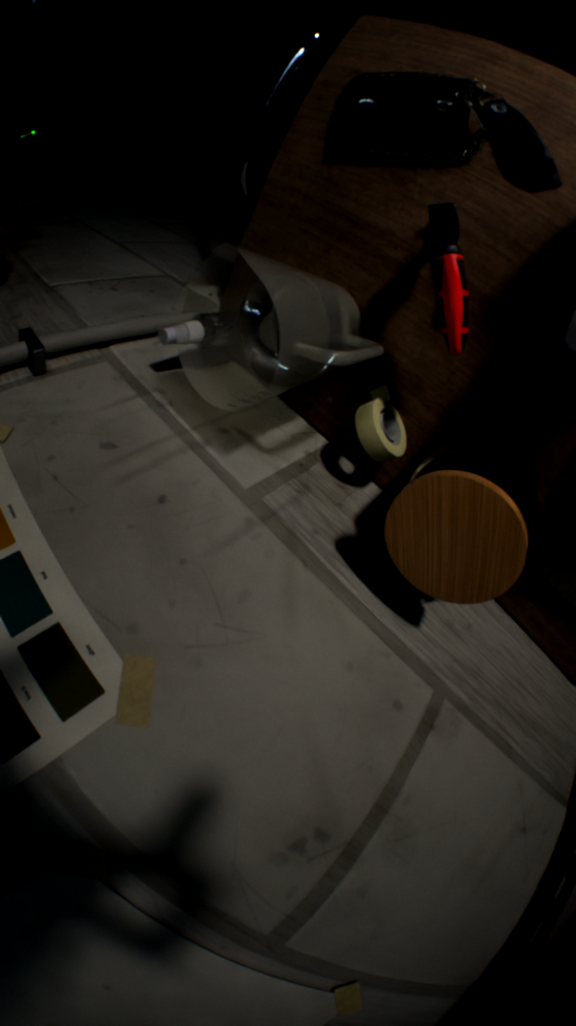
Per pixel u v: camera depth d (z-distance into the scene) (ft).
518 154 0.460
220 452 1.006
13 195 2.134
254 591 0.780
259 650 0.698
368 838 0.515
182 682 0.598
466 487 0.605
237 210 4.215
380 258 0.843
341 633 0.797
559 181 0.447
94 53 1.000
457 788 0.634
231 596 0.750
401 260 0.813
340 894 0.417
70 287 1.289
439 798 0.607
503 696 0.852
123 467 0.838
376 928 0.364
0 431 0.724
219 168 3.434
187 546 0.781
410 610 0.924
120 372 1.062
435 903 0.419
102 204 2.591
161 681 0.583
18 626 0.514
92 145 4.275
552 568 0.886
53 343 0.912
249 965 0.258
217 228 3.068
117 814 0.406
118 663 0.562
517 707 0.843
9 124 1.712
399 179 0.689
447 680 0.823
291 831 0.486
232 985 0.201
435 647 0.876
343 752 0.620
